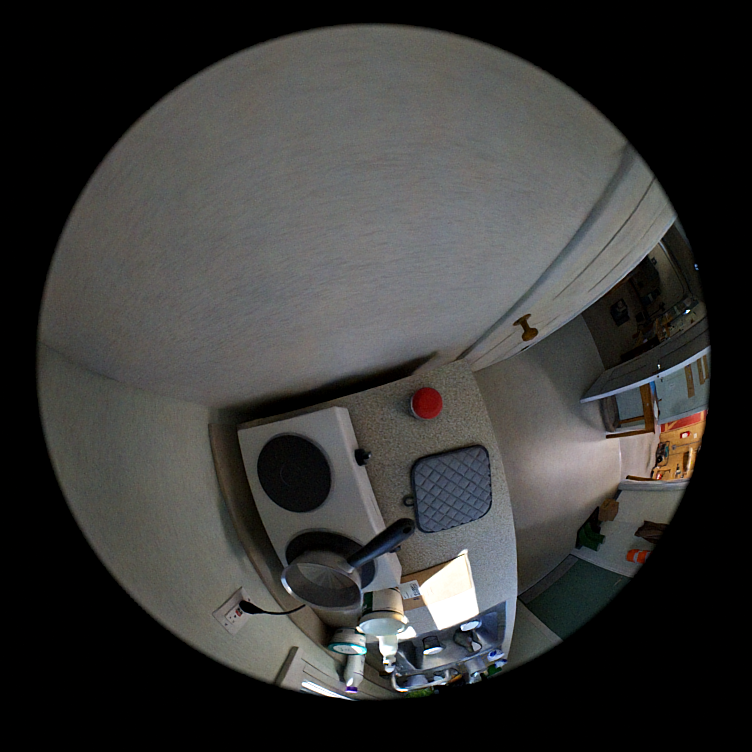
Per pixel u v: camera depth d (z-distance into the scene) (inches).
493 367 53.50
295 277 5.15
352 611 8.21
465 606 7.44
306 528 10.04
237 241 3.26
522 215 4.23
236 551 7.58
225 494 10.04
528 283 9.32
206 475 9.52
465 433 14.87
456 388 16.18
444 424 15.22
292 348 9.08
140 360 4.40
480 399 15.77
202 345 6.00
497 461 13.81
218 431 12.46
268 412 21.19
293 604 7.00
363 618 5.64
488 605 6.76
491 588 8.13
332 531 9.93
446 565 10.34
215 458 11.01
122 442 3.45
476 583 8.91
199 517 6.65
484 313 12.20
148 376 5.56
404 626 4.77
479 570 9.65
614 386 31.99
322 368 12.94
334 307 7.21
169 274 2.80
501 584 8.11
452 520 11.93
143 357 4.41
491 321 14.31
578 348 54.97
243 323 6.05
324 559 7.46
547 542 29.71
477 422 15.12
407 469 14.11
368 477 13.97
